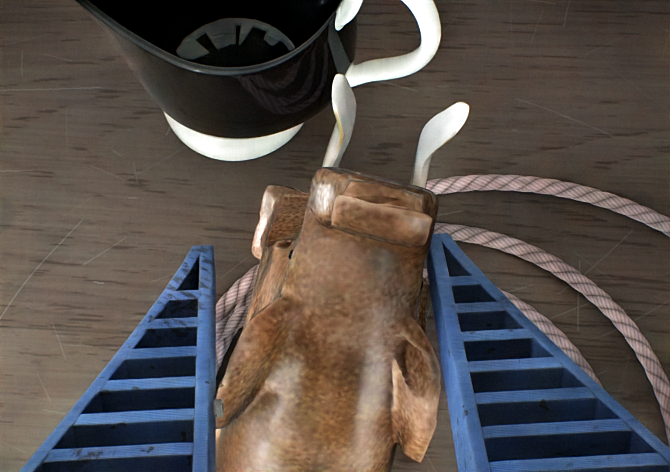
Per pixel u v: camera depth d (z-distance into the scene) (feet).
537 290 1.421
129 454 0.814
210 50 1.512
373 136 1.507
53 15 1.599
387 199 0.861
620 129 1.492
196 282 0.976
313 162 1.498
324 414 0.959
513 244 1.427
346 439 0.966
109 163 1.514
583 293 1.406
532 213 1.457
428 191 0.932
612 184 1.465
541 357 0.888
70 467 0.814
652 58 1.526
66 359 1.422
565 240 1.442
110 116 1.538
